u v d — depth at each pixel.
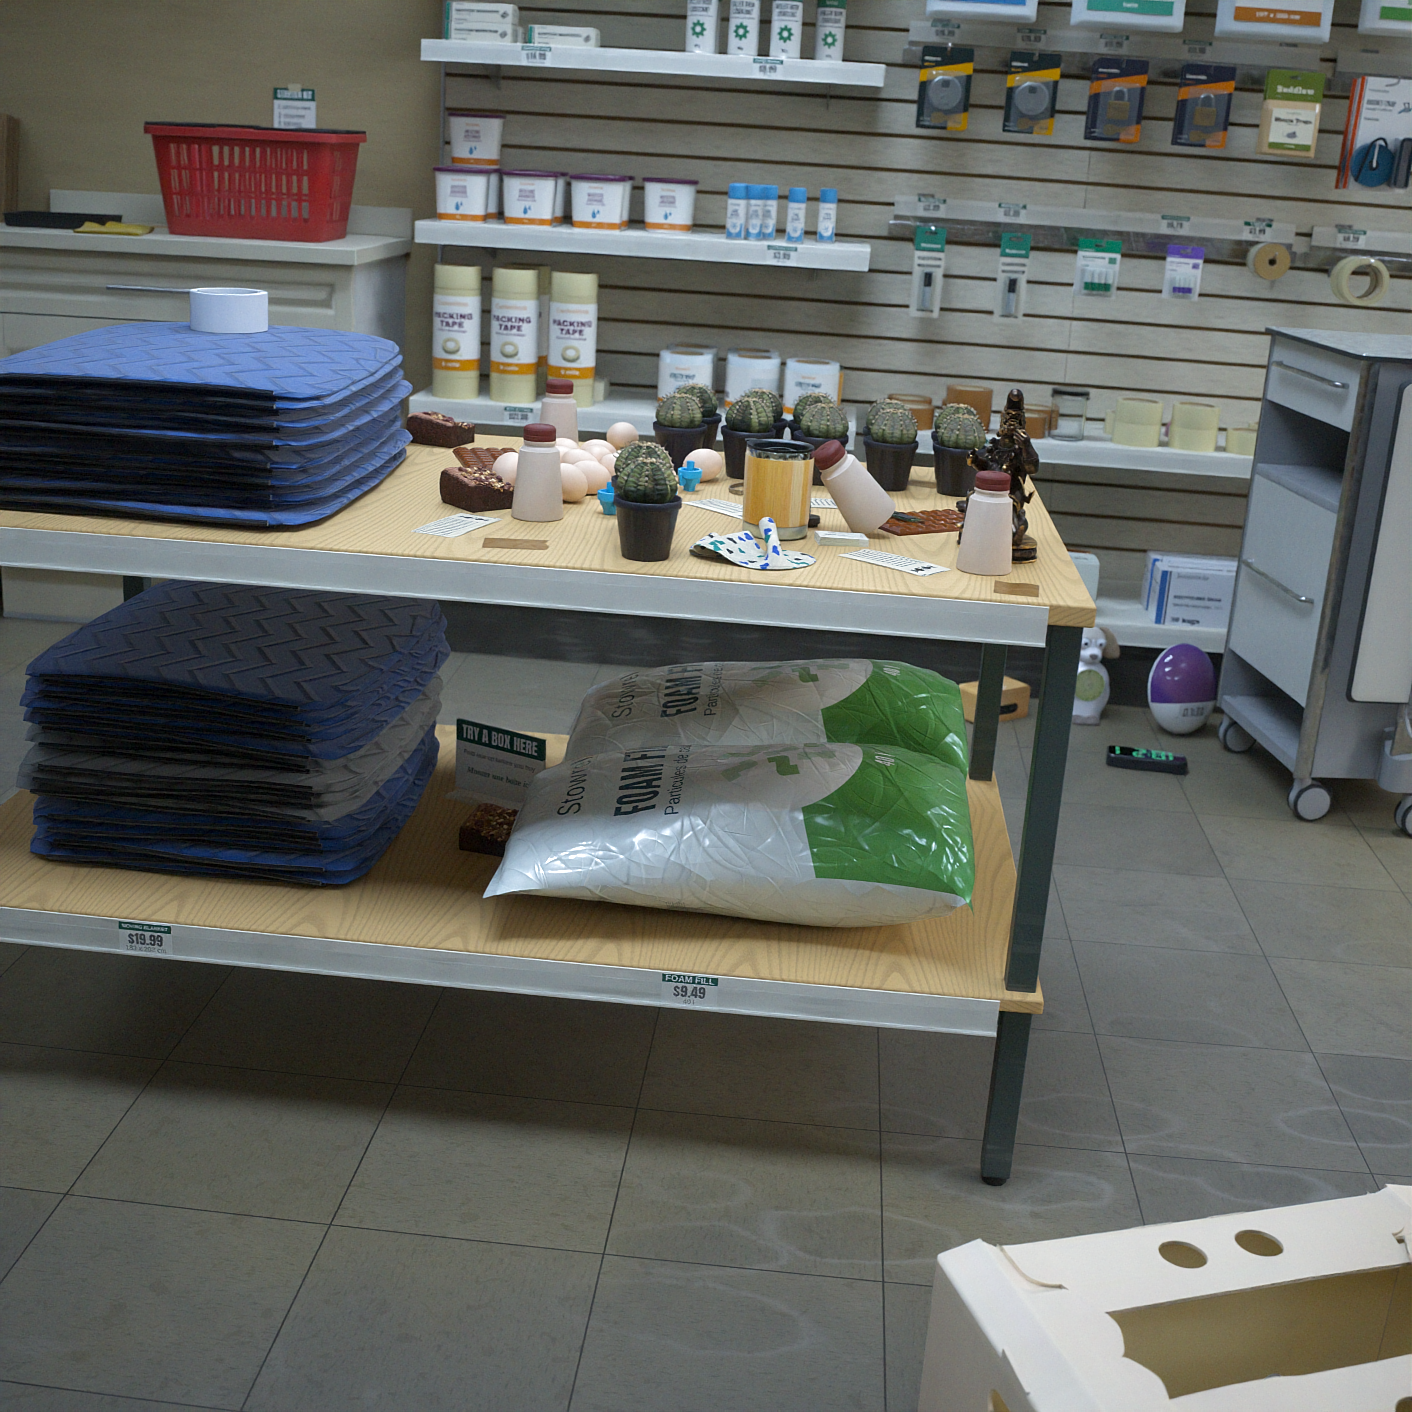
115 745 2.114
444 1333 1.749
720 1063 2.299
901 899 1.999
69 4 4.004
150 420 1.914
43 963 2.444
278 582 1.881
